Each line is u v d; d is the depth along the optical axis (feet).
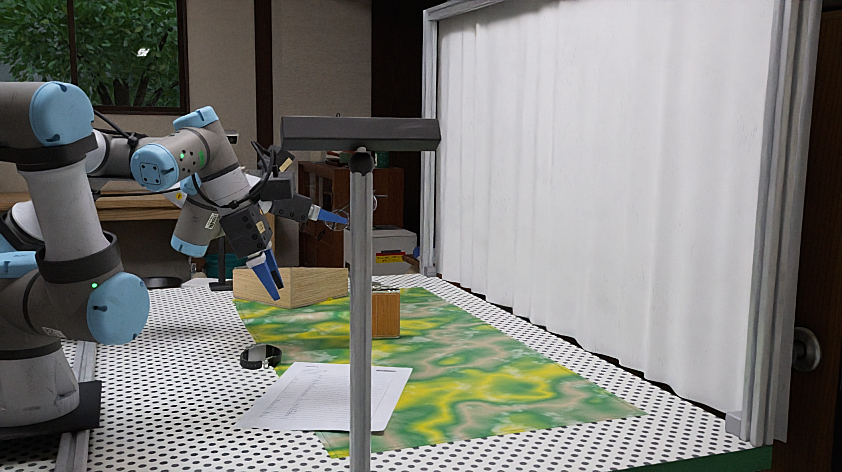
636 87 4.346
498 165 5.951
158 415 3.713
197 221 4.453
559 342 5.031
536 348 4.889
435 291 6.491
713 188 3.846
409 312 5.751
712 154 3.840
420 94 16.536
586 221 4.865
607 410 3.845
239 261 14.444
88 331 3.106
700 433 3.590
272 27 15.291
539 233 5.384
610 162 4.621
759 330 3.396
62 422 3.310
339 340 4.994
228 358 4.602
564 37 5.007
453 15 6.489
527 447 3.399
